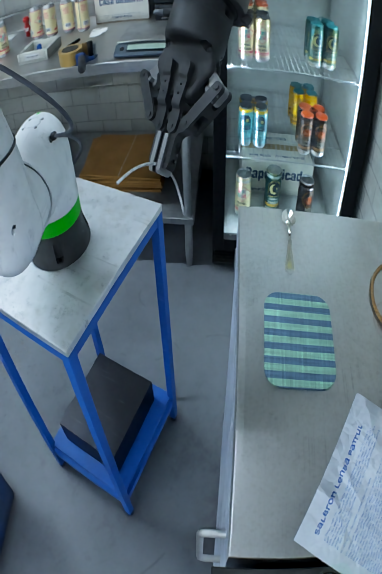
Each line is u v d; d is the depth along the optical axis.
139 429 1.335
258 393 0.549
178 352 1.707
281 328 0.610
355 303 0.632
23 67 1.468
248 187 1.819
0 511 1.214
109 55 1.406
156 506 1.321
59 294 0.776
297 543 0.420
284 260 0.699
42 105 2.322
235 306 0.772
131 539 1.250
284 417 0.524
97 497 1.344
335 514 0.434
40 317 0.743
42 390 1.619
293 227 0.750
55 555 1.207
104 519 1.294
